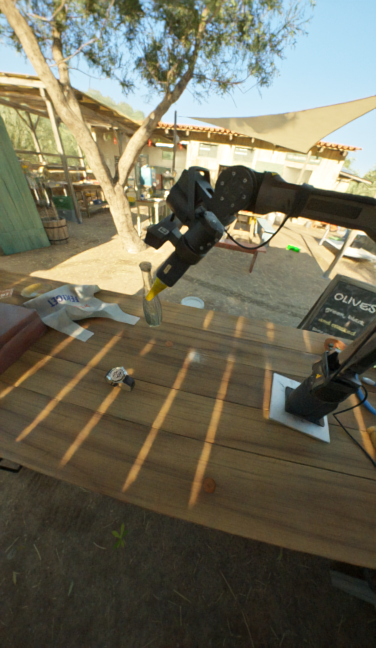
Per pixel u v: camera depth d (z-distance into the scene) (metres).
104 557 0.770
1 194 2.568
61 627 0.624
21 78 3.054
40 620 0.629
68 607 0.659
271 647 0.634
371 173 18.084
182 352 0.572
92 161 2.338
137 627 0.643
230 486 0.331
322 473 0.358
